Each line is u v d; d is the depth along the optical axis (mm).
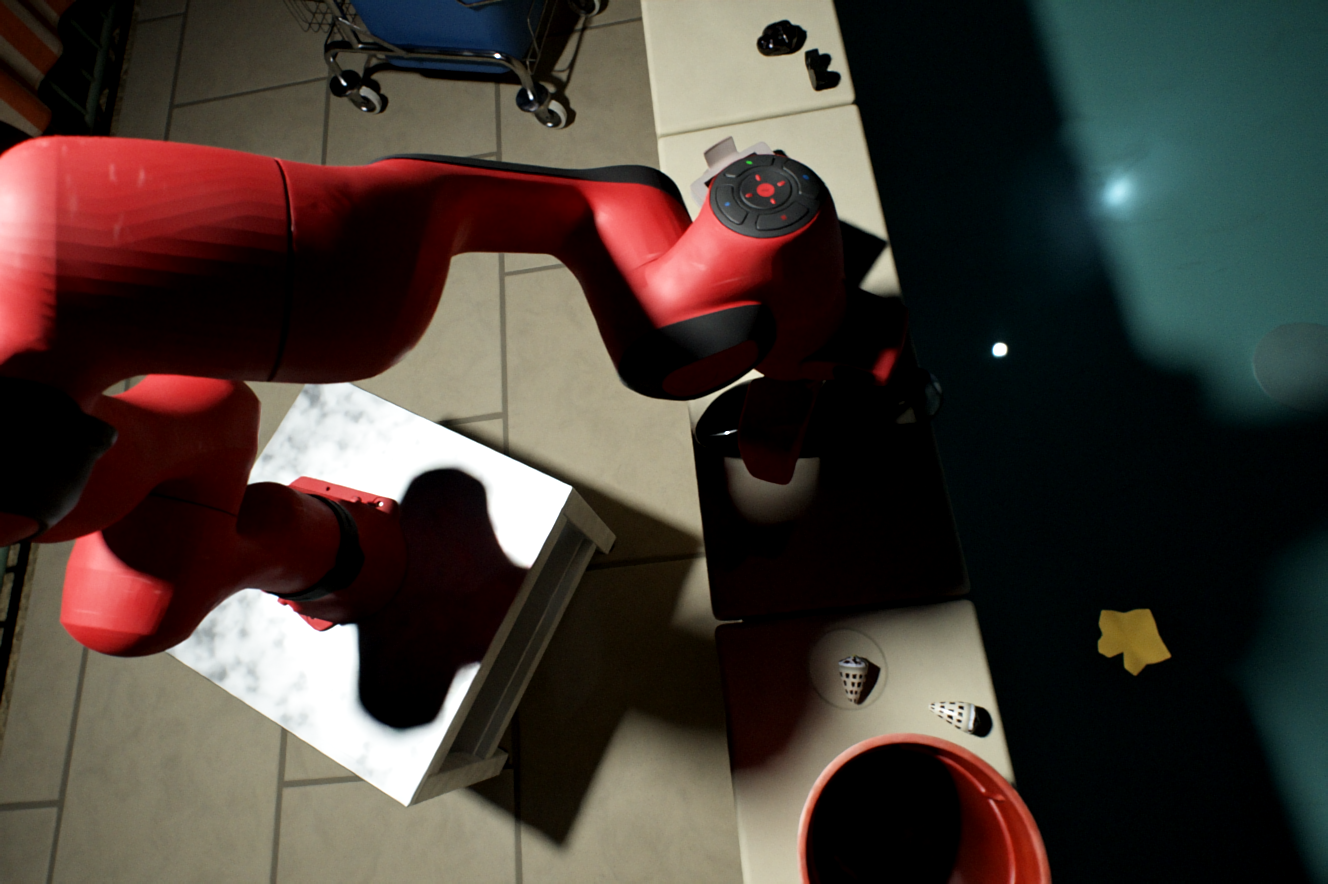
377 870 1177
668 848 1129
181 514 611
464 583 936
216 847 1224
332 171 365
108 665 1354
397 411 1029
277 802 1235
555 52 1678
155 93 1817
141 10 1922
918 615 700
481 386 1429
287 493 768
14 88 1451
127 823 1257
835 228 464
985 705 668
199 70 1821
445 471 989
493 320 1473
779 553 736
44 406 315
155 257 301
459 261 1530
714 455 778
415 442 1009
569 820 1162
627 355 488
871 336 557
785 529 743
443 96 1682
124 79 1850
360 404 1040
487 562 941
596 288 516
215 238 311
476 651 906
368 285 350
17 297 291
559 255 548
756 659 708
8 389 312
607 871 1132
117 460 508
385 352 376
